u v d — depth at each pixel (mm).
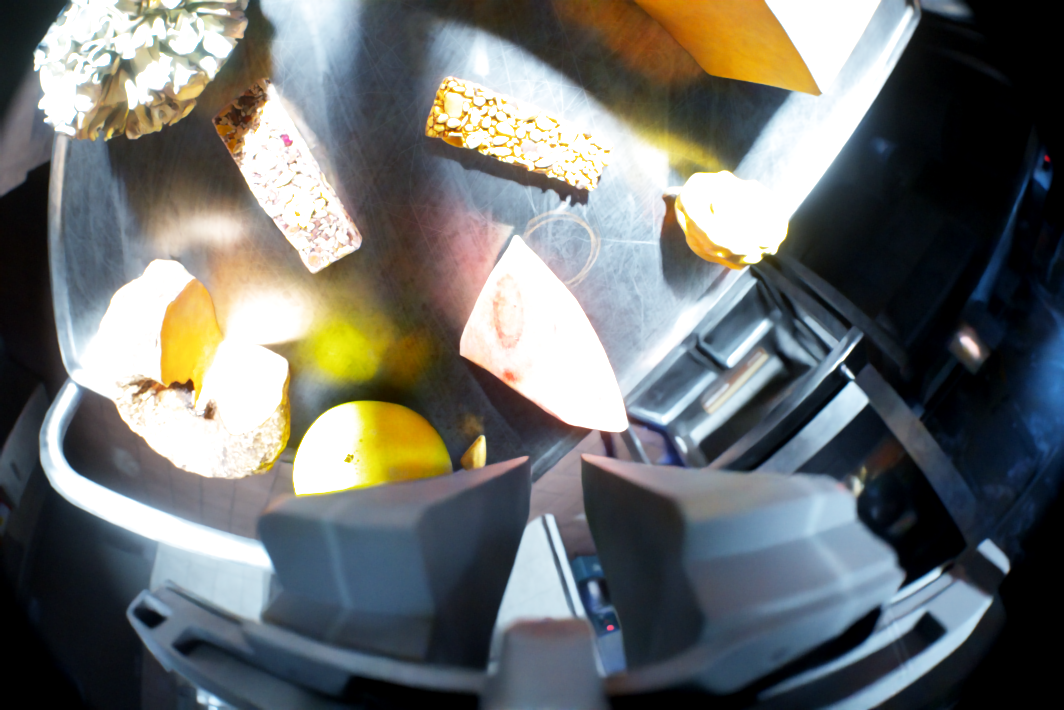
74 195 110
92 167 109
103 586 1032
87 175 109
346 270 211
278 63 126
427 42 142
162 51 66
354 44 133
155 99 73
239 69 120
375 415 236
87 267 141
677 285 280
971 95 643
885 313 719
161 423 166
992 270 466
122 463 1275
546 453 385
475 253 226
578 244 238
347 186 180
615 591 72
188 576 1534
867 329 758
